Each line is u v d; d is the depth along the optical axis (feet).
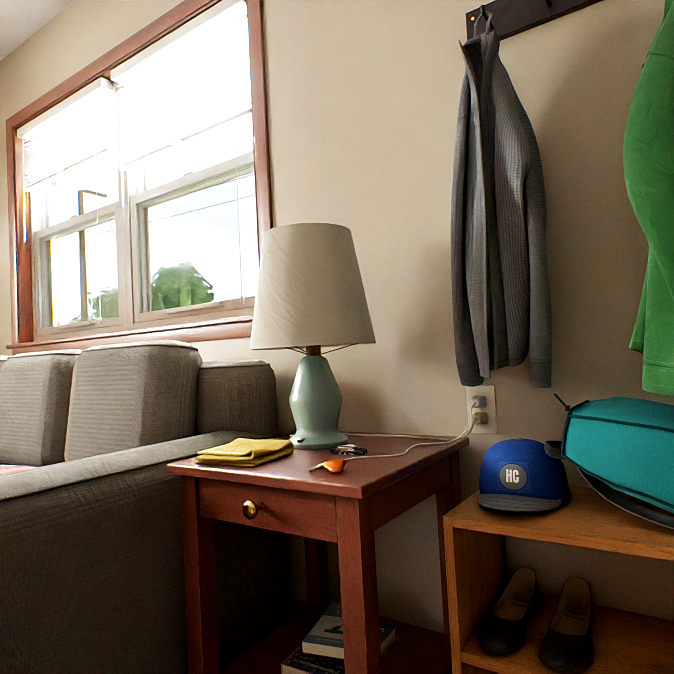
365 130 4.570
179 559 3.621
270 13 5.218
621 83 3.431
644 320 2.815
